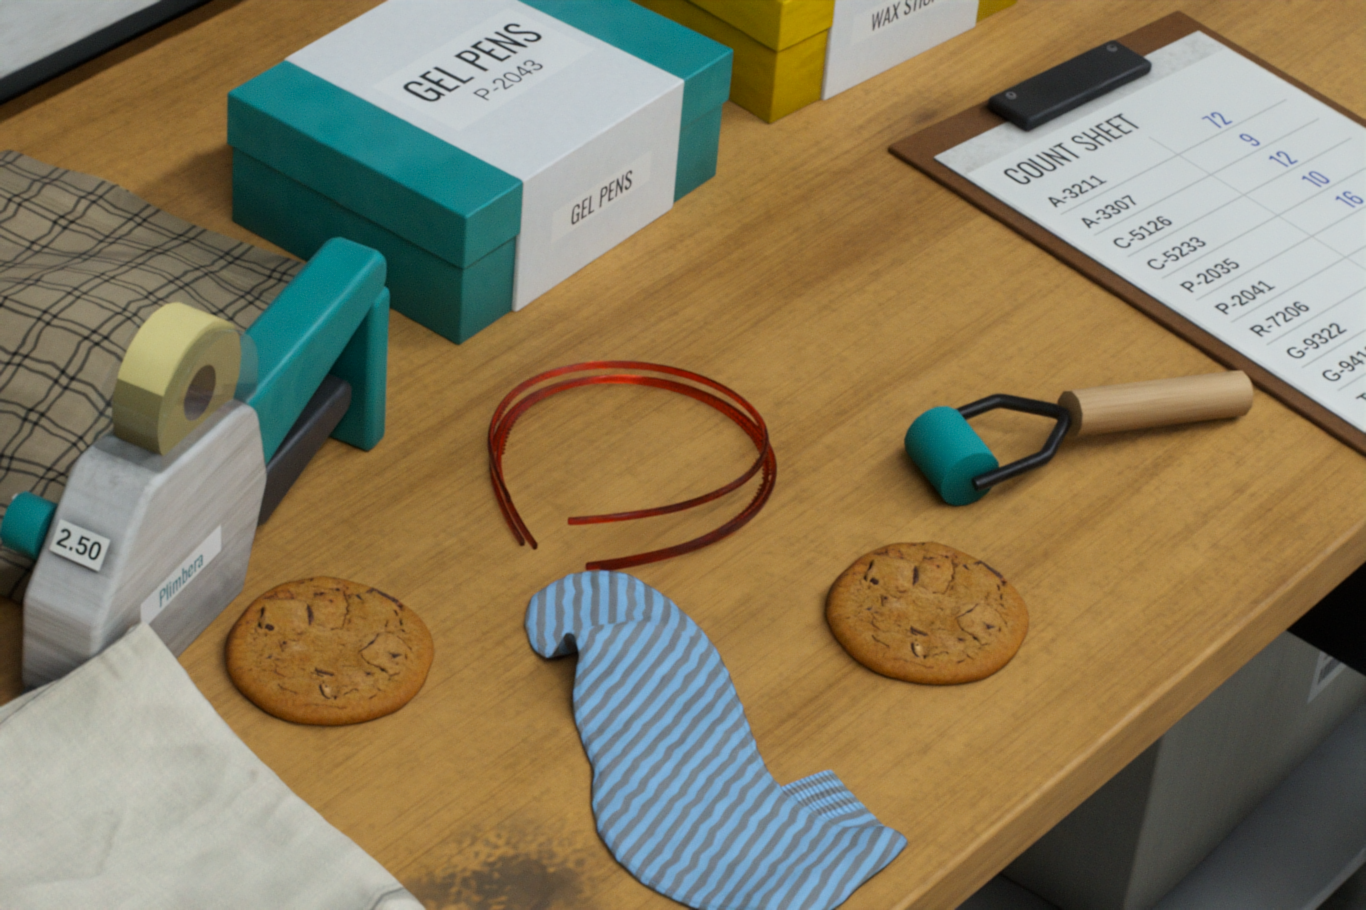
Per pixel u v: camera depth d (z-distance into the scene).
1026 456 1.649
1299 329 1.734
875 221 1.788
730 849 1.430
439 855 1.421
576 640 1.489
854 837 1.433
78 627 1.423
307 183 1.694
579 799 1.452
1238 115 1.882
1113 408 1.636
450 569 1.557
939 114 1.869
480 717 1.486
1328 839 2.439
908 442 1.624
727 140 1.834
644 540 1.582
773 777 1.471
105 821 1.414
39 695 1.429
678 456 1.630
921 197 1.807
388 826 1.432
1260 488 1.644
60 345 1.599
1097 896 2.339
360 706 1.473
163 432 1.431
